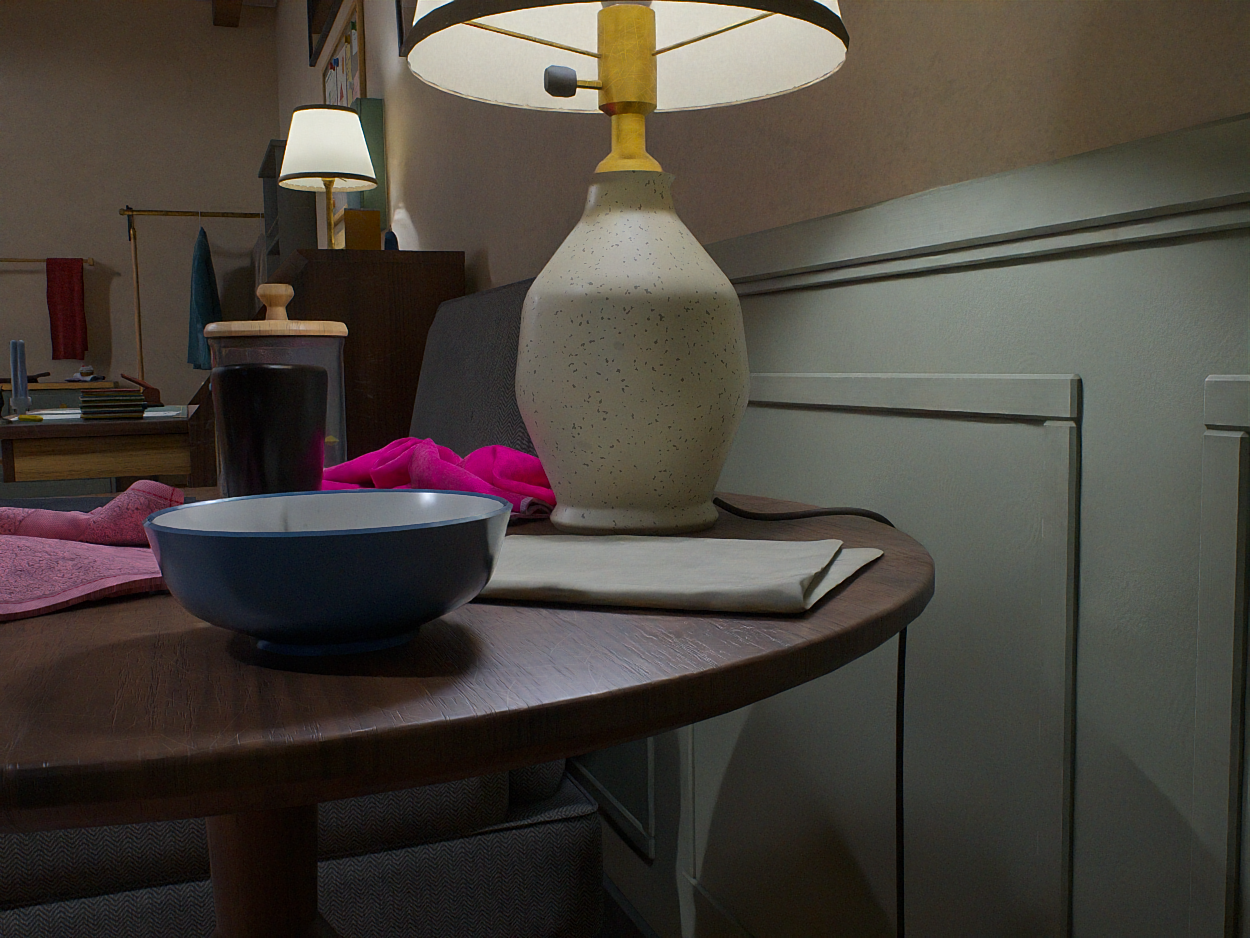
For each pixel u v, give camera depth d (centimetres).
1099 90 72.1
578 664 41.7
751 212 116.6
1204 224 64.3
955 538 87.9
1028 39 77.9
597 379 69.4
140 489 64.4
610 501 72.5
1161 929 70.7
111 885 117.8
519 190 195.1
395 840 127.6
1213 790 65.7
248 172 620.2
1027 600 80.6
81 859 116.1
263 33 617.3
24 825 33.3
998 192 79.0
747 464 120.2
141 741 33.8
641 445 70.5
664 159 136.7
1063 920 78.0
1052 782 78.2
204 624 49.3
